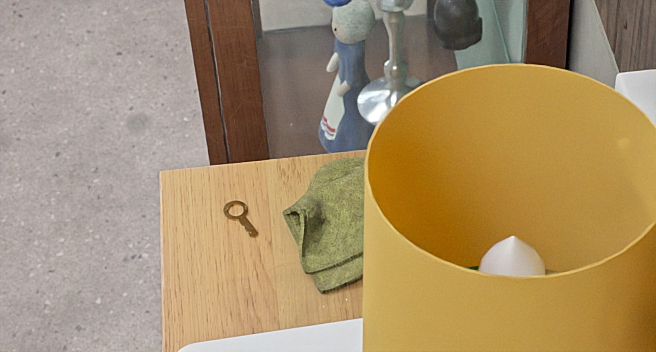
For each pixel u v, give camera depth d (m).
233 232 1.417
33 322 2.375
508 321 0.815
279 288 1.365
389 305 0.866
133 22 2.894
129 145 2.651
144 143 2.652
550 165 0.969
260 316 1.343
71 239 2.498
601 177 0.951
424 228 1.001
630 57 1.308
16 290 2.425
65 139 2.671
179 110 2.708
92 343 2.339
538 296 0.801
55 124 2.700
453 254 1.036
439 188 0.980
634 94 1.145
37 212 2.547
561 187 0.980
